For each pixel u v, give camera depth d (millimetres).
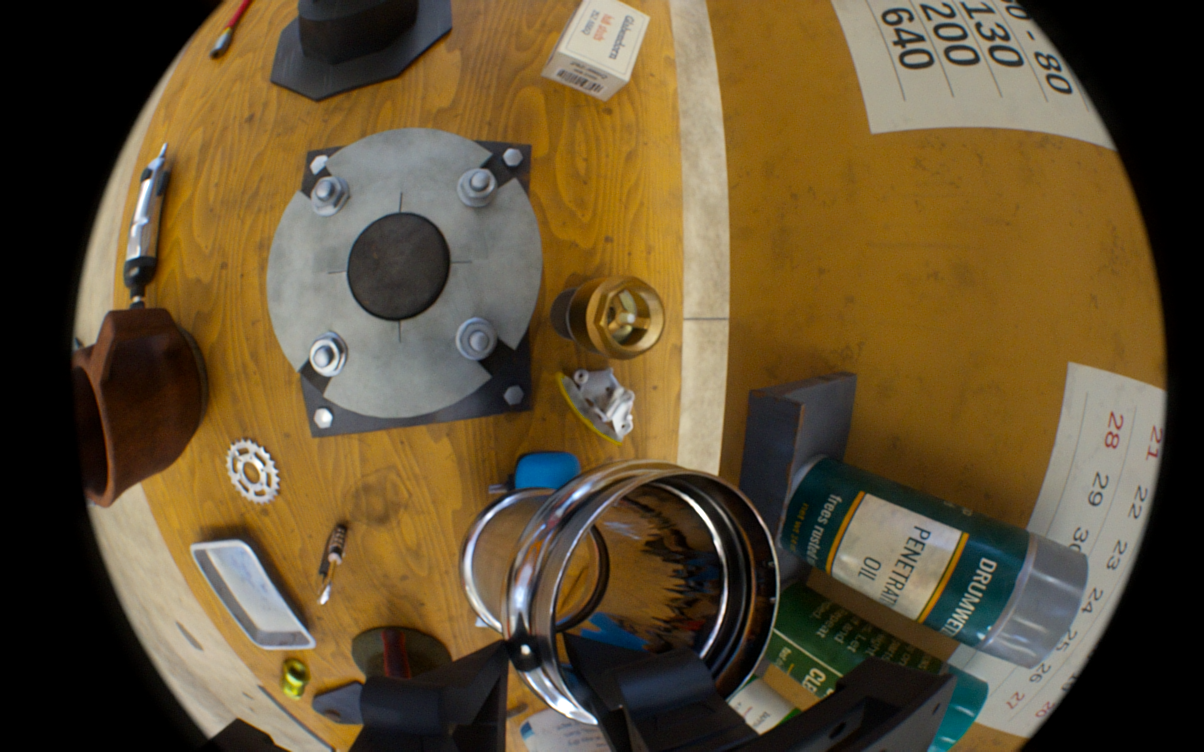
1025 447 104
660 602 201
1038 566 55
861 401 215
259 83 118
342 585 266
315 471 247
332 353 159
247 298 188
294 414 231
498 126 275
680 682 55
